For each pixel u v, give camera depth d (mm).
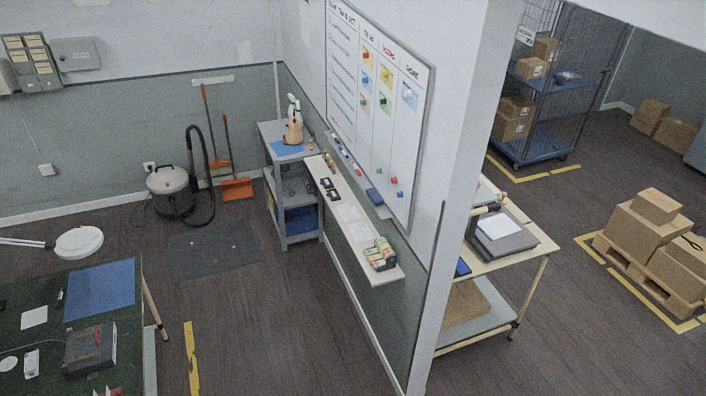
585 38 4714
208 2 3105
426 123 1564
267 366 2638
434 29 1402
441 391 2558
